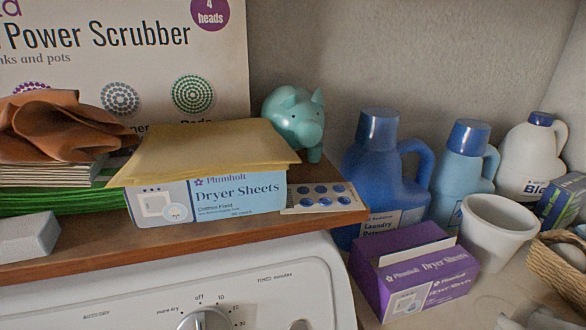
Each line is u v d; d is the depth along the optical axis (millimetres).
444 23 505
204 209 295
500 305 462
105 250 264
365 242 487
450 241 473
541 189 600
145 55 331
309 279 365
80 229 288
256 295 348
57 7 287
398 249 473
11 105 229
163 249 276
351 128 556
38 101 230
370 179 475
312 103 377
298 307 363
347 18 455
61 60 309
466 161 546
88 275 315
